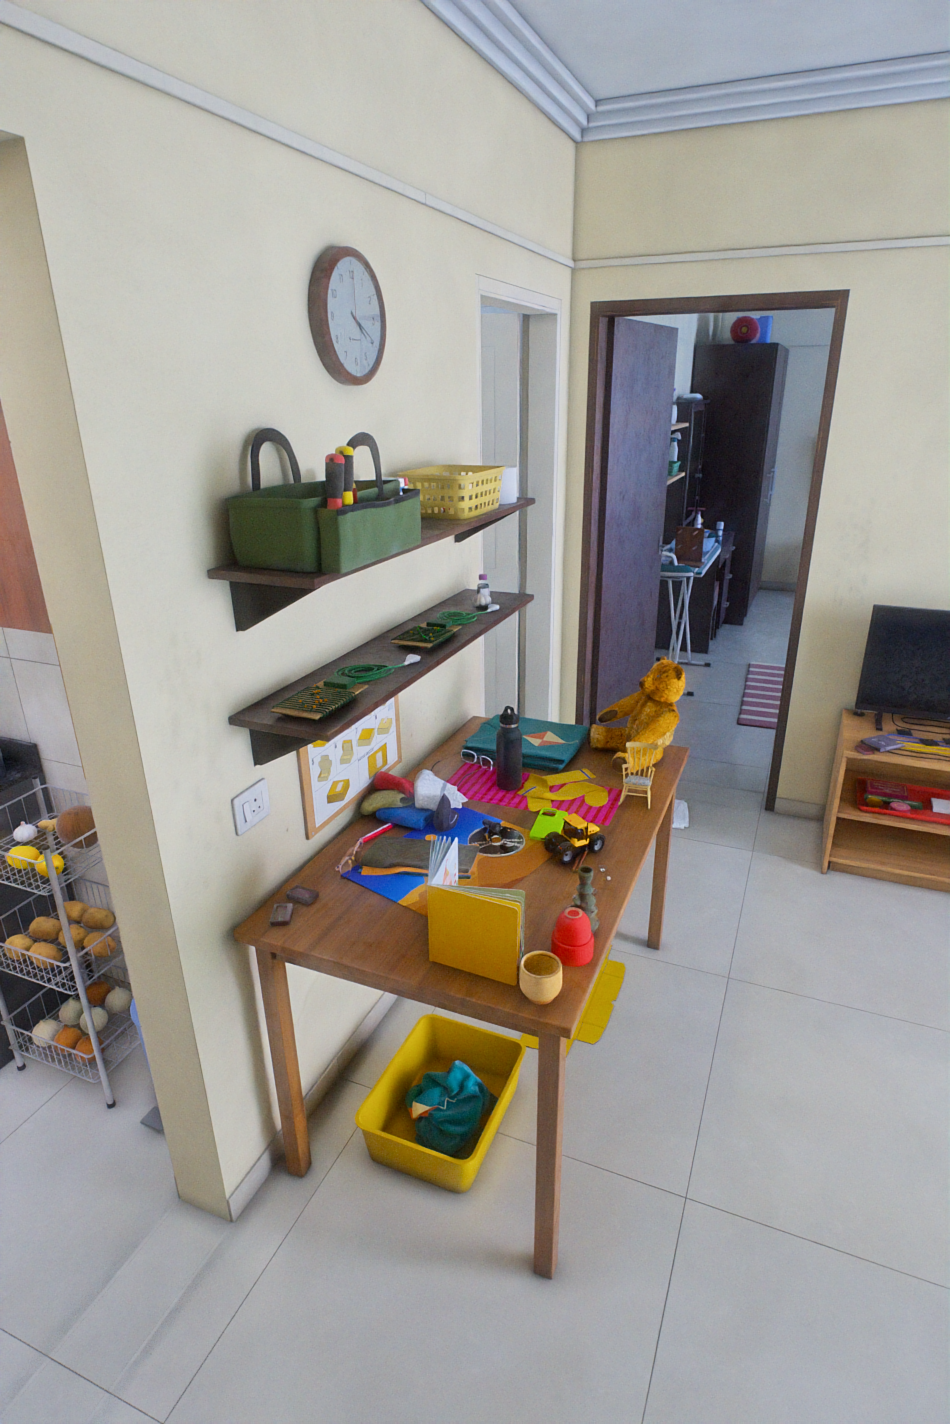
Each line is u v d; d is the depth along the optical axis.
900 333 2.836
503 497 2.302
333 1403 1.535
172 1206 1.912
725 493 6.203
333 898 1.798
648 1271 1.761
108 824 1.516
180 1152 1.848
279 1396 1.547
